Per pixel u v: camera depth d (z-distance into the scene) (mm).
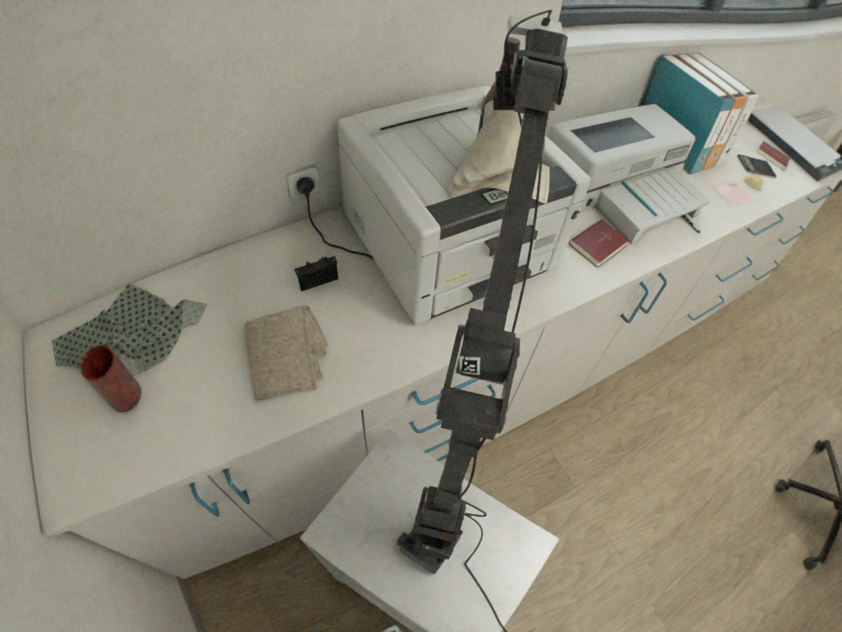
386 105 1207
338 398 1066
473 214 975
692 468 1939
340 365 1111
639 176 1443
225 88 960
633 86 1578
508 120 934
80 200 956
